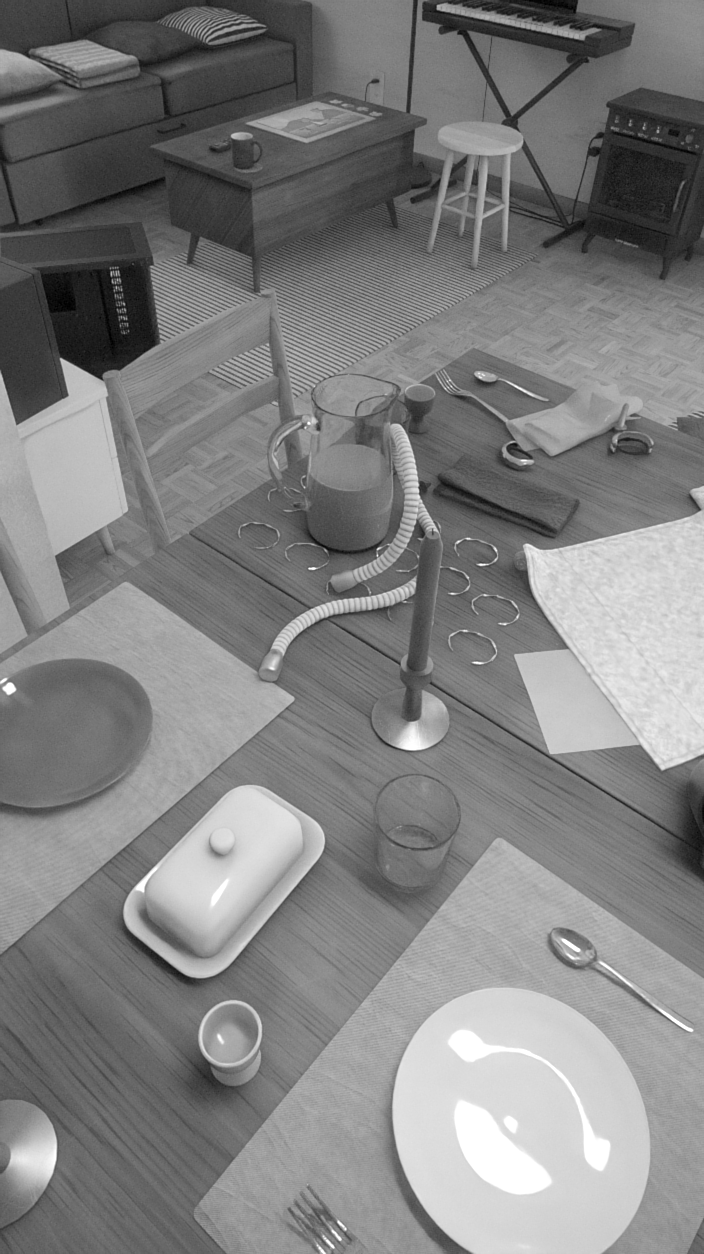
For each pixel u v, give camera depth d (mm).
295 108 3535
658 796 910
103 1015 739
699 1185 663
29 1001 746
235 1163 664
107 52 3712
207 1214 640
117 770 890
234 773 914
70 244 2564
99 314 2803
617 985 768
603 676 1019
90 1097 695
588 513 1241
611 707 991
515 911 813
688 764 940
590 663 1033
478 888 828
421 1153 661
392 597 1084
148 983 759
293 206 3217
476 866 845
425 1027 719
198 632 1053
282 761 927
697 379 2990
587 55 3233
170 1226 637
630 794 911
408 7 3963
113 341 2883
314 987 761
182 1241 631
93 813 873
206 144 3216
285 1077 710
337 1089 702
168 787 897
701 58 3334
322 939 792
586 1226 632
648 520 1234
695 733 965
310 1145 674
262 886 793
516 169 4054
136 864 838
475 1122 683
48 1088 699
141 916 793
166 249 3601
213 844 767
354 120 3442
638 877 844
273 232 3201
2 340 1706
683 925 811
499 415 1402
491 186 4169
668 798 909
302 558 1155
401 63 4134
